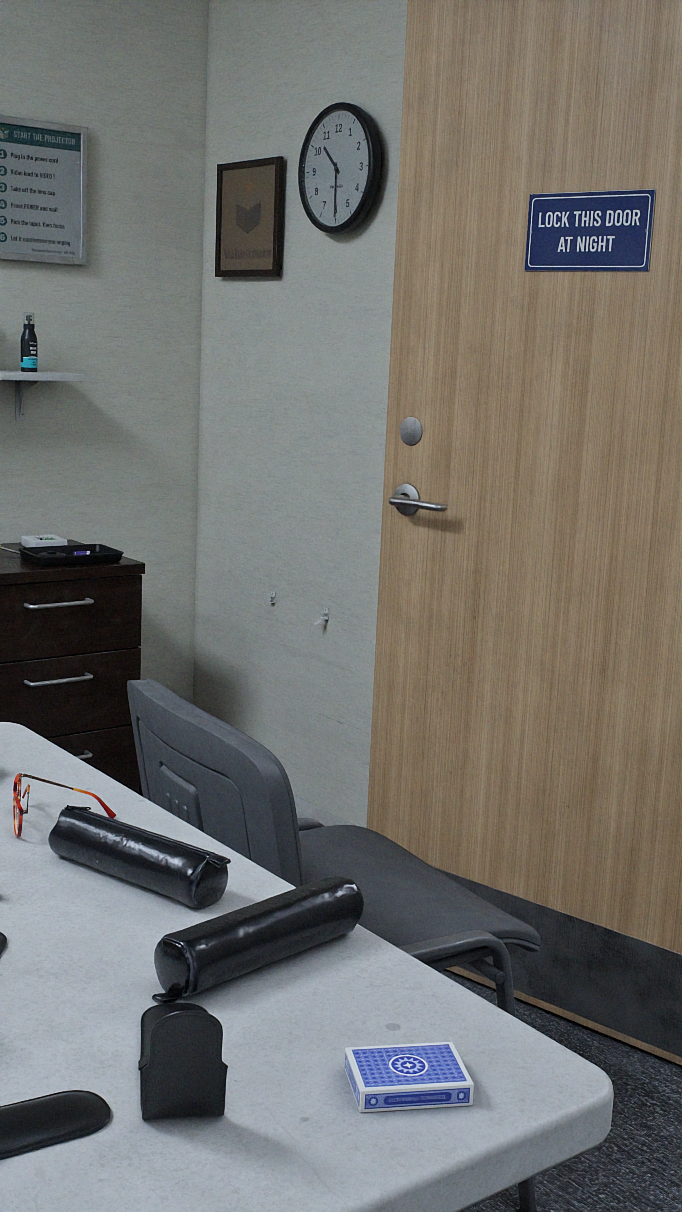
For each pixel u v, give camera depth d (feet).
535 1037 3.856
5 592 10.391
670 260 7.735
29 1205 3.025
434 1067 3.554
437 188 8.721
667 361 7.821
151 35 11.763
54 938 4.342
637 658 8.179
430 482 9.039
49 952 4.244
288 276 11.426
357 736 11.195
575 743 8.539
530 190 8.276
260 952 4.096
